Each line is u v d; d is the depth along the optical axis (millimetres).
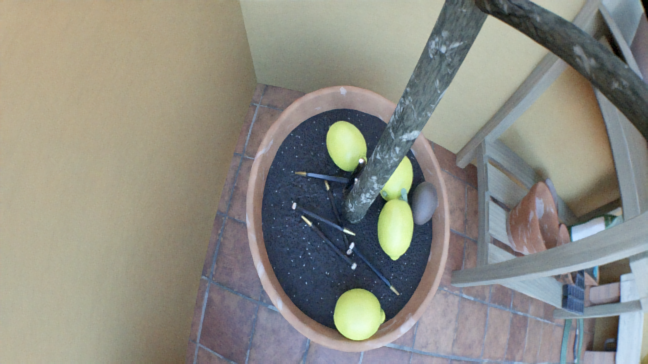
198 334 741
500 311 695
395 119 196
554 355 594
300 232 453
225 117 720
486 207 578
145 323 472
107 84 246
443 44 110
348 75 740
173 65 400
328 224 439
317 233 444
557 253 250
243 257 785
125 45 255
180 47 402
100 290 310
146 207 429
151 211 450
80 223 249
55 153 175
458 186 804
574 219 525
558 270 244
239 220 811
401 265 437
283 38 677
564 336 587
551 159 477
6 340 84
